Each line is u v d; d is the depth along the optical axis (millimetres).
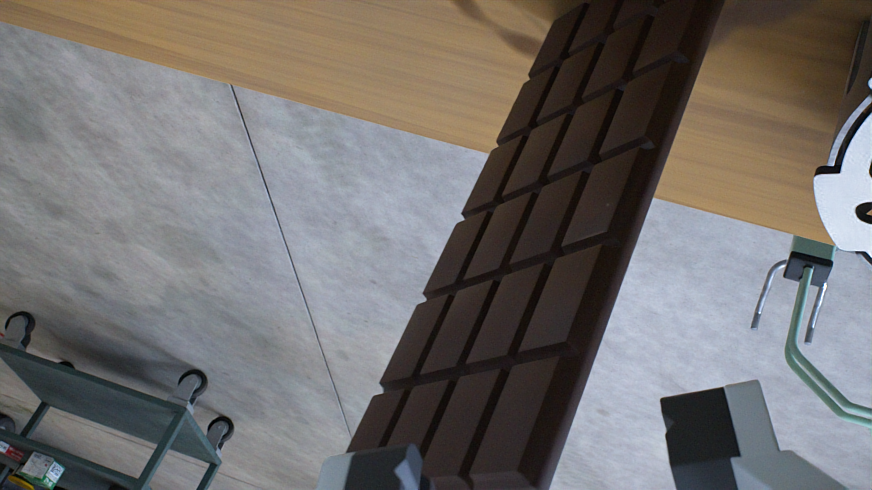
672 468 137
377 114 379
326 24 348
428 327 235
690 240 1842
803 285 1251
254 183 2276
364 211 2196
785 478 128
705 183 342
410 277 2368
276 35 363
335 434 3542
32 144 2534
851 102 240
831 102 292
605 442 2728
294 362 3113
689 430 141
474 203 261
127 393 3441
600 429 2671
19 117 2439
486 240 241
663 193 355
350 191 2148
